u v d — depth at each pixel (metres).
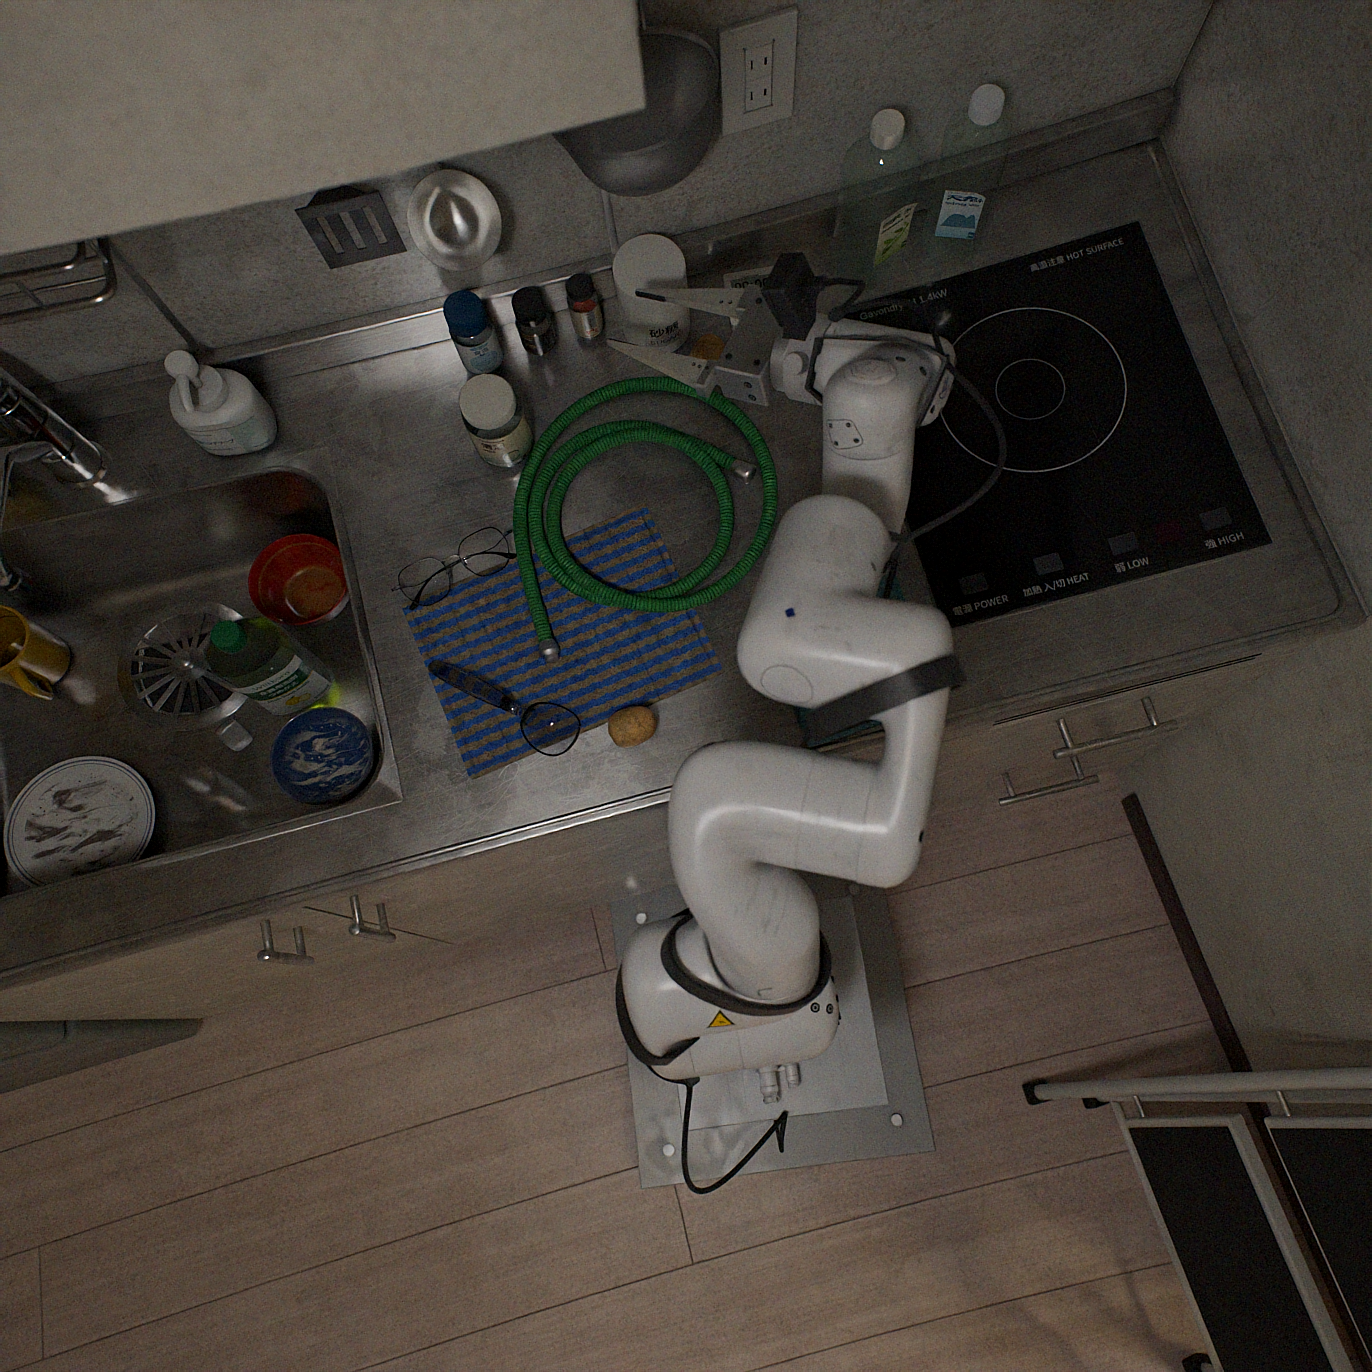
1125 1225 1.895
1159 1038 1.960
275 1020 2.043
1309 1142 1.438
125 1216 1.980
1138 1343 1.857
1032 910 2.019
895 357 1.006
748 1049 1.043
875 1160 1.934
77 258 0.951
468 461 1.354
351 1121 1.994
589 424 1.358
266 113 0.625
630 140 1.201
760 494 1.324
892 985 1.987
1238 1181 1.555
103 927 1.239
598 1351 1.889
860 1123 1.936
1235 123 1.270
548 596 1.302
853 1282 1.893
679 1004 0.949
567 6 0.609
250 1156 1.990
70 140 0.617
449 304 1.287
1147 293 1.354
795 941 0.879
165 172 0.645
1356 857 1.418
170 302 1.260
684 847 0.837
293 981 1.860
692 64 1.085
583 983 2.028
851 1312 1.883
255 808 1.448
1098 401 1.325
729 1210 1.927
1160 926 2.004
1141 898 2.016
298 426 1.376
